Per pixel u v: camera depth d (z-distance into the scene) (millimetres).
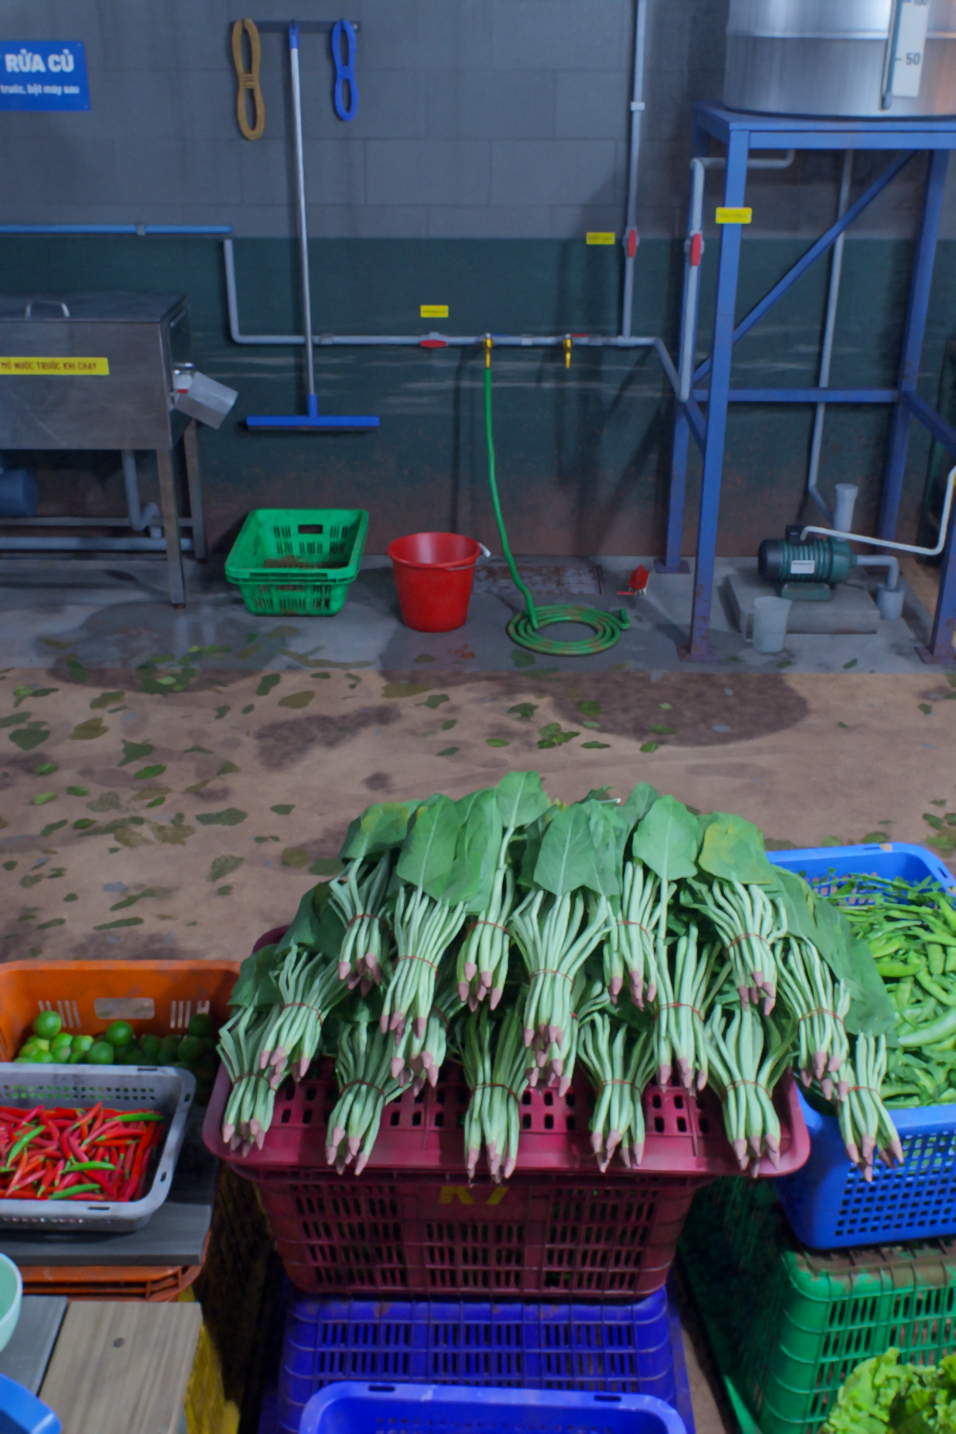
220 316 4796
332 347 4838
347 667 4321
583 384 4883
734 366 4848
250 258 4709
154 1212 1719
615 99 4474
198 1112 1871
